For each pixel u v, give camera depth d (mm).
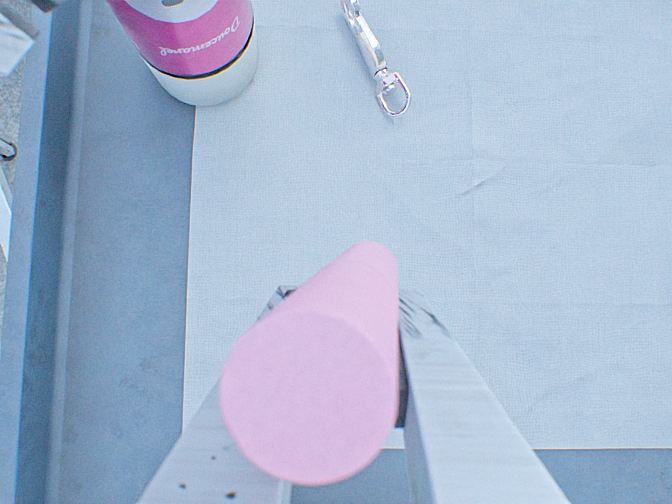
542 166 340
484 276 331
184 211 332
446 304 329
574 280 334
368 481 316
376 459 318
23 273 287
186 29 246
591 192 340
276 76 343
